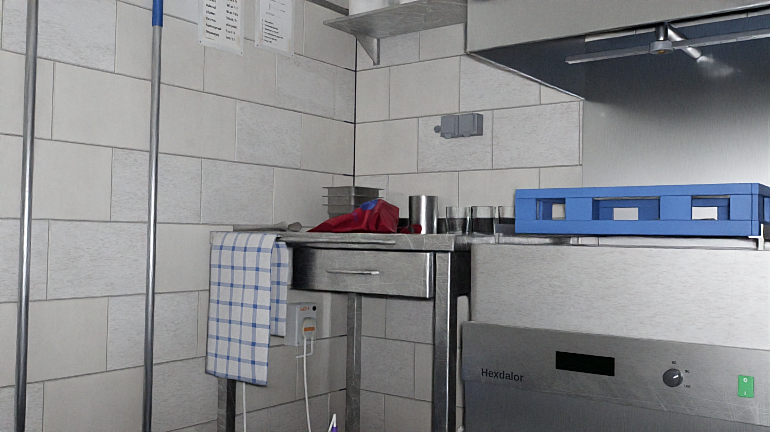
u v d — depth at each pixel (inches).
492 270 62.36
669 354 52.82
